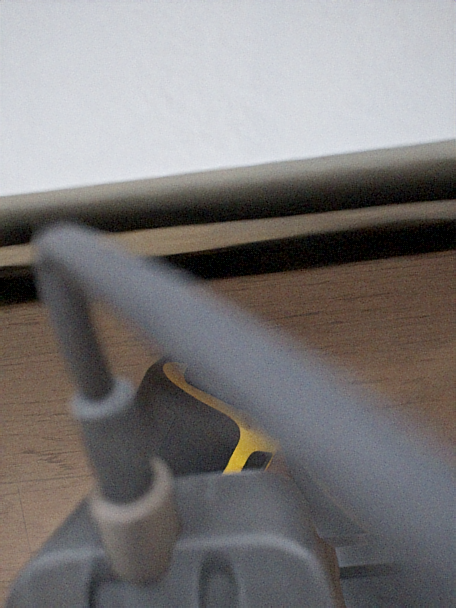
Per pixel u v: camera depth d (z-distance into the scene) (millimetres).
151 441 184
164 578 62
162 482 59
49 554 63
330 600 61
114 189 102
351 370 250
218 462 180
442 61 90
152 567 60
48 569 62
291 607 61
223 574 63
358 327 248
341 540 147
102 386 50
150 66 90
